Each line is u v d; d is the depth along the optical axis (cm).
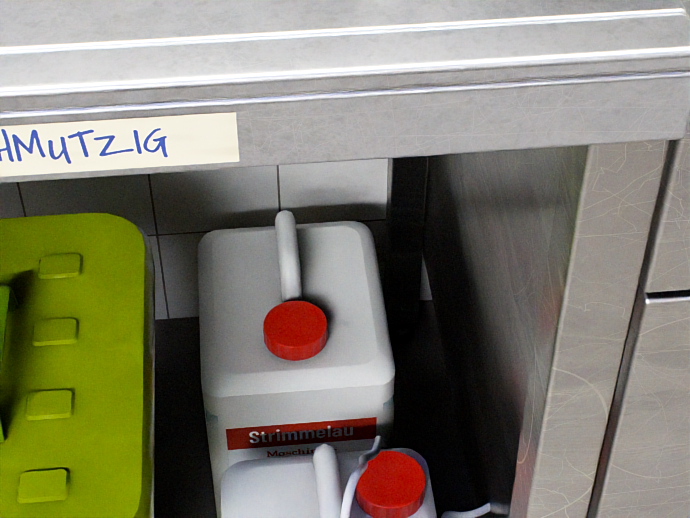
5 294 105.6
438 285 150.4
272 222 160.7
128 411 101.7
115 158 58.8
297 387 127.3
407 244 155.6
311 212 160.2
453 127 59.6
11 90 55.9
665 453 82.3
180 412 159.9
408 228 153.8
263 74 56.7
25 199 154.2
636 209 65.7
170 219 158.7
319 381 127.3
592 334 72.1
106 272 112.9
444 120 59.2
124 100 56.7
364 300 134.2
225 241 140.4
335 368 127.8
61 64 57.1
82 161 58.7
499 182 109.8
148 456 99.3
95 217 117.3
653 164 63.7
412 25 59.3
